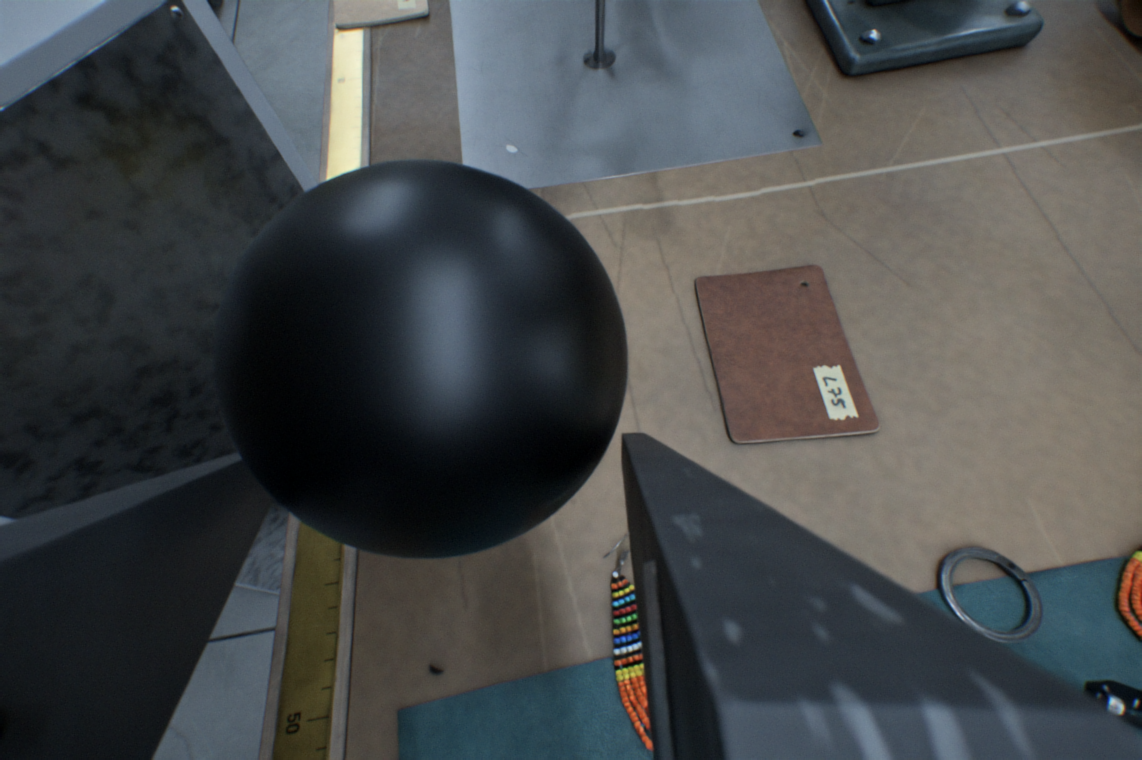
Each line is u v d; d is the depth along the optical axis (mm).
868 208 344
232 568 119
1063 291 311
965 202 342
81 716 86
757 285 320
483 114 400
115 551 92
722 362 299
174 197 583
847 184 354
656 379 299
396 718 236
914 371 295
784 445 280
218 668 1039
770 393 290
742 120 384
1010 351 297
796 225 342
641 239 343
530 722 232
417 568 262
